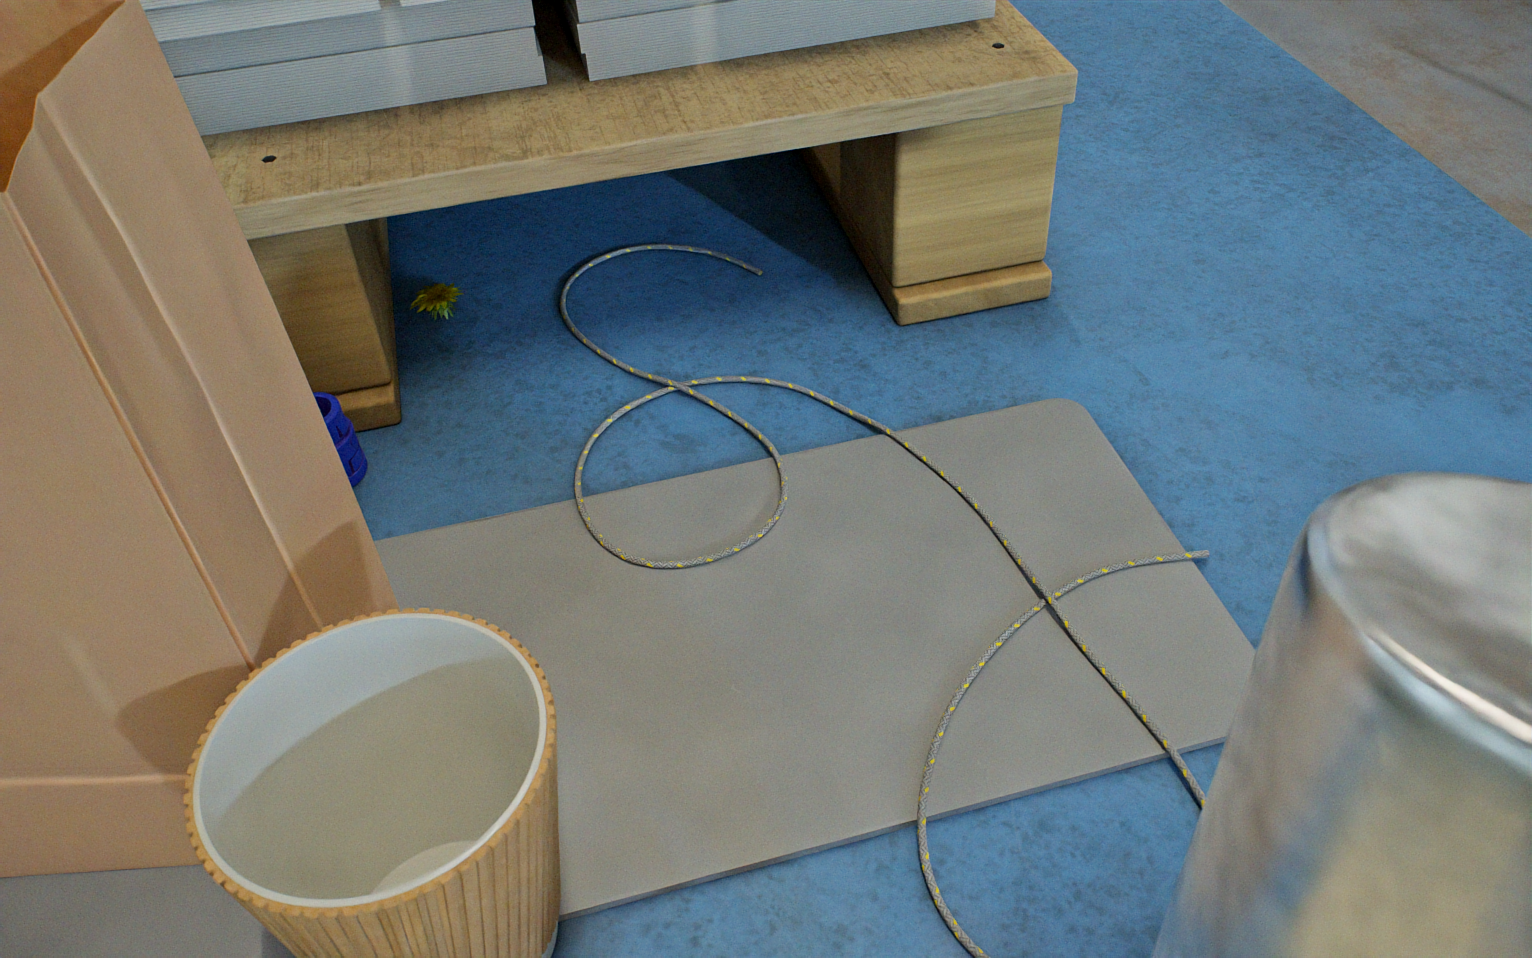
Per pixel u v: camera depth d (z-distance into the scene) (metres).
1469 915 0.192
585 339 0.692
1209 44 0.944
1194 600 0.541
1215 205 0.779
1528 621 0.212
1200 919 0.245
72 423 0.332
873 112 0.606
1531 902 0.186
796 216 0.784
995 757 0.486
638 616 0.543
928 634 0.531
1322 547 0.220
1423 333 0.679
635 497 0.598
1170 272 0.728
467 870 0.336
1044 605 0.538
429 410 0.656
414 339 0.702
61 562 0.368
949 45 0.647
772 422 0.641
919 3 0.654
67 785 0.431
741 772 0.484
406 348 0.696
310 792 0.412
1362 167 0.807
